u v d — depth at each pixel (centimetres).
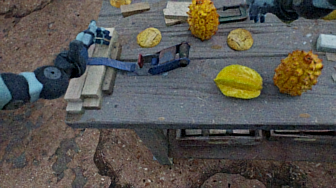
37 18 208.1
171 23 70.4
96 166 133.7
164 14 72.0
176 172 125.2
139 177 126.6
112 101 59.8
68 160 137.4
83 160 136.4
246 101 55.4
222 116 54.2
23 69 178.7
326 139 102.1
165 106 57.3
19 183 133.9
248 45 62.1
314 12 37.4
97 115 58.2
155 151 105.4
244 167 124.1
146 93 59.8
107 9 78.5
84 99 59.0
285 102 54.1
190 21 59.2
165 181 123.9
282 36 64.0
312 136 101.7
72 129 147.6
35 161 139.5
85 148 140.0
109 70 61.7
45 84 44.1
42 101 161.3
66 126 149.2
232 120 53.4
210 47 65.0
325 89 54.6
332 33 62.2
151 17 74.0
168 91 59.3
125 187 125.9
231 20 68.0
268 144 110.0
